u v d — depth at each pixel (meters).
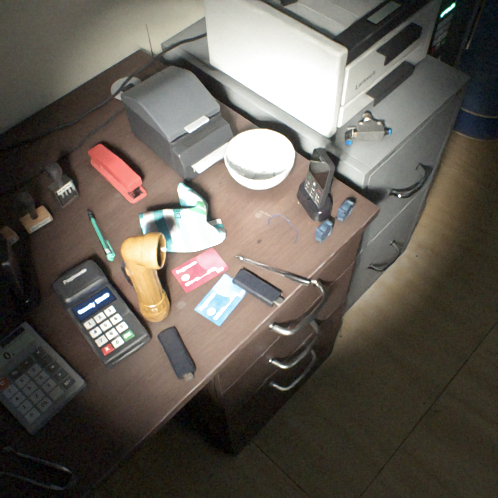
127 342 0.866
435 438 1.521
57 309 0.934
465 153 2.091
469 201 1.966
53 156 1.125
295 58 1.069
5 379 0.852
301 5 1.126
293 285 0.952
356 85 1.098
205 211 0.959
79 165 1.110
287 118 1.202
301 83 1.103
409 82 1.258
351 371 1.630
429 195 1.984
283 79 1.135
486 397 1.581
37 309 0.934
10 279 0.867
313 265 0.973
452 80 1.260
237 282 0.939
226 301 0.936
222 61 1.248
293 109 1.175
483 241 1.873
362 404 1.576
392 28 1.080
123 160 1.116
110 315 0.892
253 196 1.060
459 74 1.271
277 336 1.099
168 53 1.352
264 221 1.027
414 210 1.616
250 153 1.089
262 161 1.093
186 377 0.853
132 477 1.479
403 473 1.473
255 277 0.943
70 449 0.808
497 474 1.468
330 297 1.231
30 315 0.928
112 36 1.245
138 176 1.026
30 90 1.168
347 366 1.639
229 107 1.311
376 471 1.477
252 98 1.238
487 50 2.262
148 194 1.067
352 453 1.503
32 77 1.154
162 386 0.858
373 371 1.629
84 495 0.774
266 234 1.011
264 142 1.083
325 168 0.943
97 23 1.195
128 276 0.845
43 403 0.830
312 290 1.094
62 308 0.935
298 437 1.529
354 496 1.444
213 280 0.960
